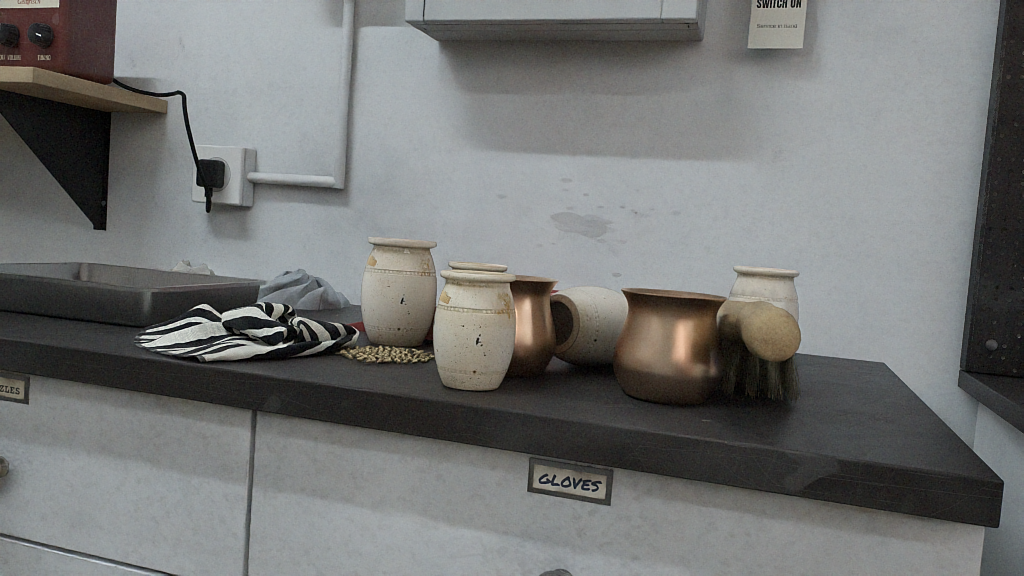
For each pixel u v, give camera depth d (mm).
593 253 1063
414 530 586
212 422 636
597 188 1058
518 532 562
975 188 926
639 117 1038
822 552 502
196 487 642
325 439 606
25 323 751
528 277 717
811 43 973
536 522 558
